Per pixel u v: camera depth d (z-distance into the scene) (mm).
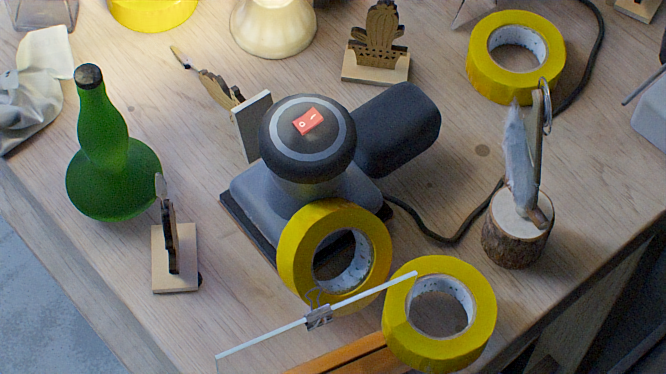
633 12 1096
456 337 873
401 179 1001
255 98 958
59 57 1038
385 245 912
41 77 1011
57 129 1016
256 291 942
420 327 930
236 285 944
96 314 1635
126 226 969
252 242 962
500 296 946
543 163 1014
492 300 887
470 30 1087
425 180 1001
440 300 943
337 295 906
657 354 860
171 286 934
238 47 1068
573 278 957
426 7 1100
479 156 1015
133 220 972
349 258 960
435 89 1051
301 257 880
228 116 1029
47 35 1036
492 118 1037
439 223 980
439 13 1097
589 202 995
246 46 1062
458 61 1068
